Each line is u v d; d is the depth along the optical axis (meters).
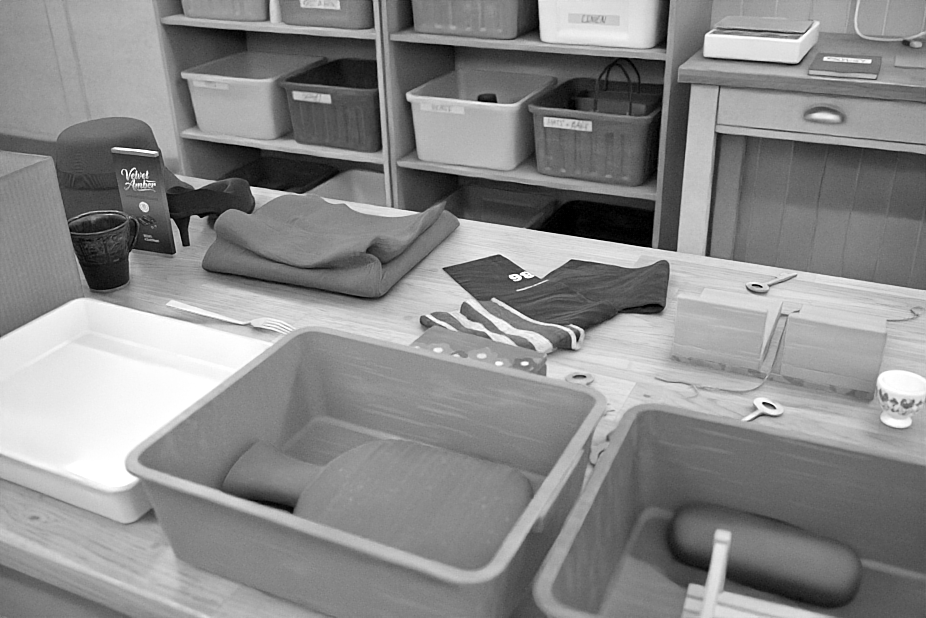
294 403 0.997
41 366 1.155
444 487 0.846
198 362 1.154
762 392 1.070
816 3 2.702
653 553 0.830
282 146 3.198
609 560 0.792
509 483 0.851
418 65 3.040
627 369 1.123
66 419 1.047
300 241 1.357
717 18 2.838
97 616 0.899
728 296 1.242
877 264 2.943
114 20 3.894
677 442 0.849
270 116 3.219
